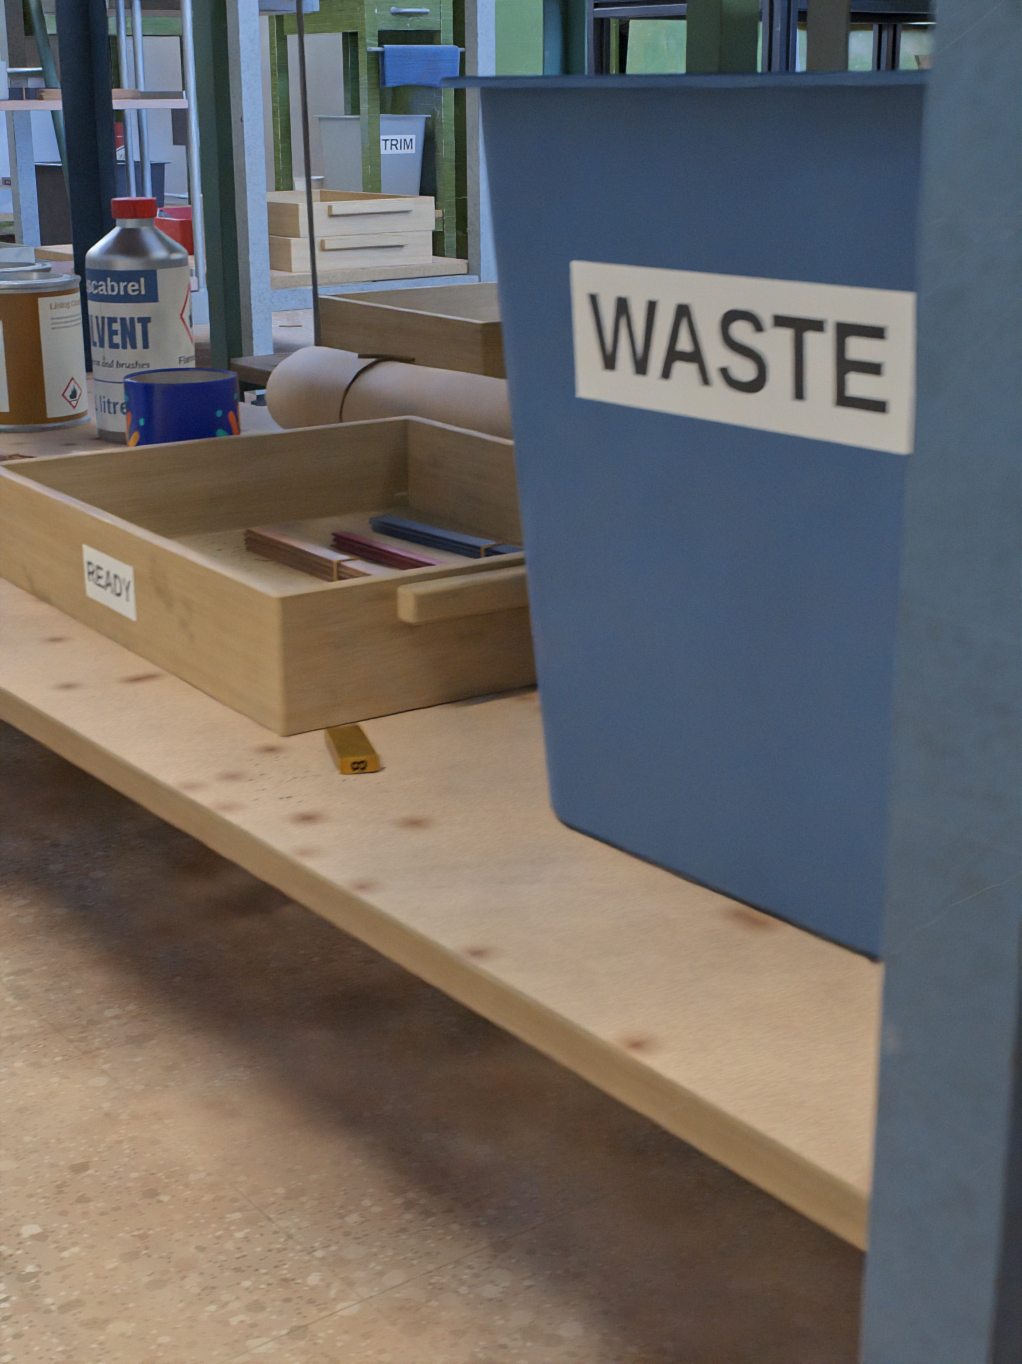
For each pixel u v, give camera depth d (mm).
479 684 978
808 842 688
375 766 872
